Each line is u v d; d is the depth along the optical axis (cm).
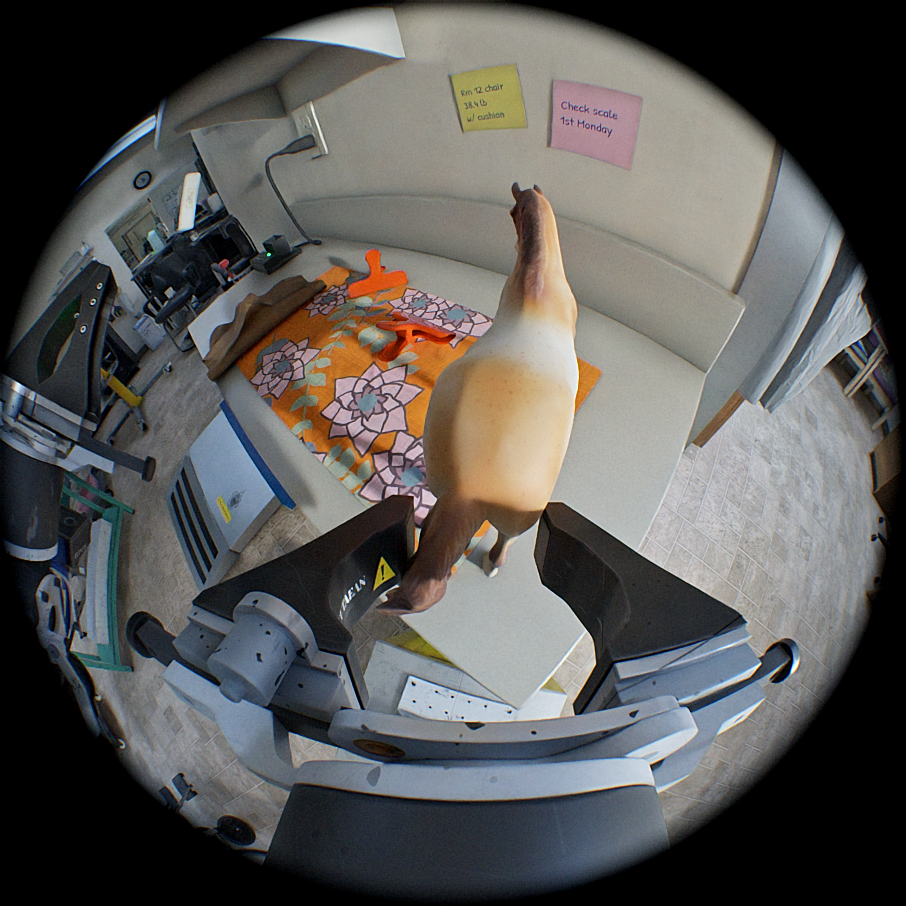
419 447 23.5
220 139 35.5
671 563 86.7
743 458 97.3
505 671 15.5
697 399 22.1
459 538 9.2
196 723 70.0
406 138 23.9
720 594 75.9
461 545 9.4
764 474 91.3
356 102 20.3
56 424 5.9
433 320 30.3
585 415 22.9
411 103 18.7
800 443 91.5
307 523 114.1
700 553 85.4
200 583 104.5
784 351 15.9
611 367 24.8
